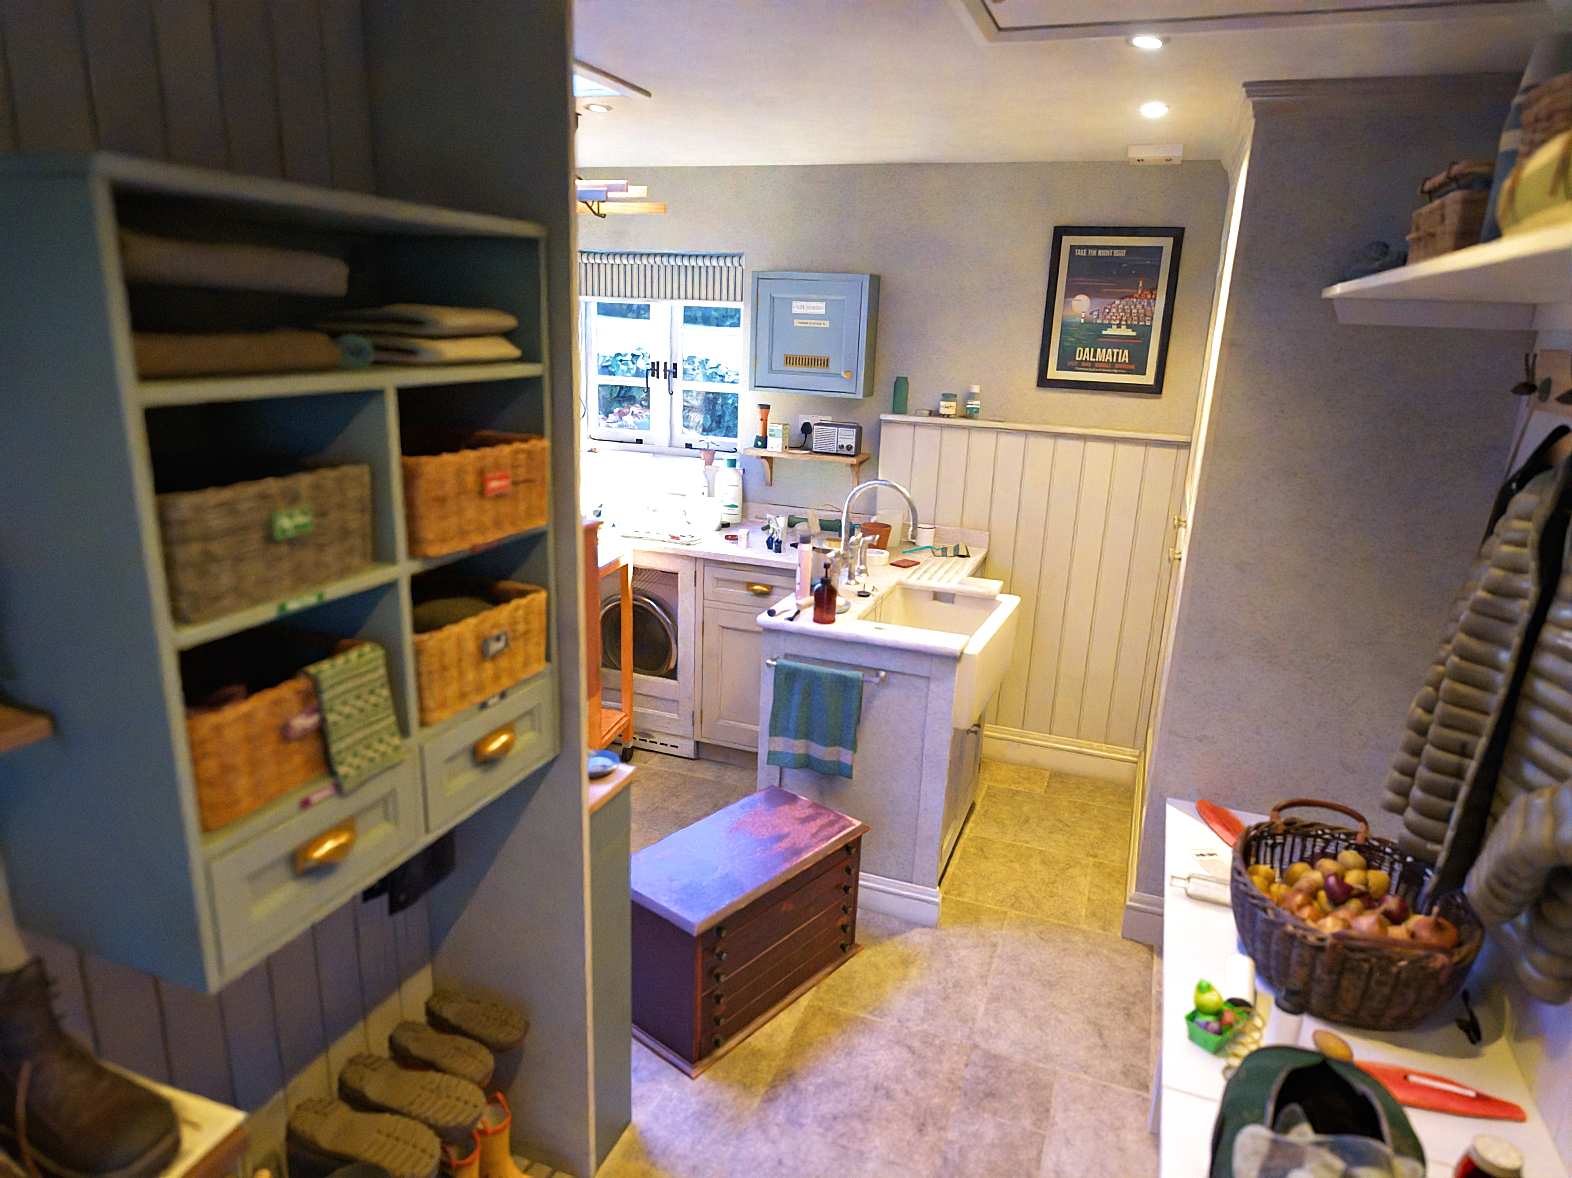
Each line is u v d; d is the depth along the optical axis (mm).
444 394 1714
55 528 1062
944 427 4031
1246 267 2535
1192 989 2094
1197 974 2143
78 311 970
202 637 1099
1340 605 2653
